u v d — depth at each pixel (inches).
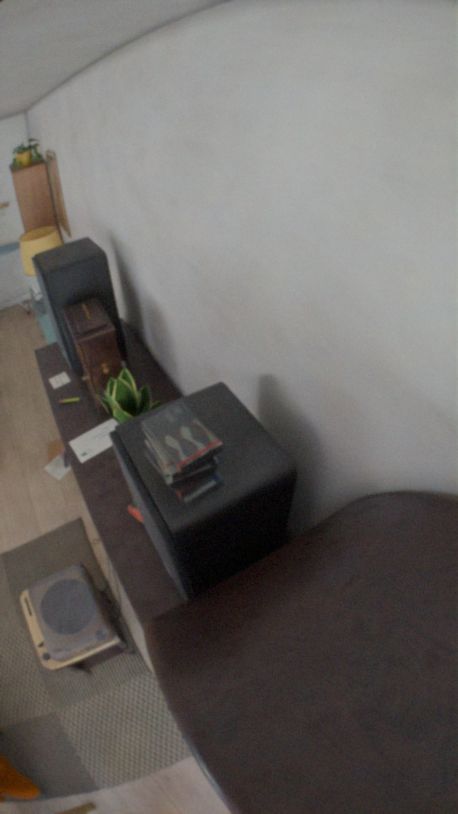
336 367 23.27
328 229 18.85
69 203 84.14
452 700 8.64
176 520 22.38
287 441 32.99
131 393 40.65
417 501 19.05
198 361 44.66
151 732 60.92
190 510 22.83
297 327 25.15
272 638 13.48
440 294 14.74
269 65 15.67
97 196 57.24
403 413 19.67
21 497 100.62
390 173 13.94
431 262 14.43
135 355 62.50
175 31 19.79
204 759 8.77
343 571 16.03
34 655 70.31
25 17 8.53
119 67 30.27
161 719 63.21
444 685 9.21
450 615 11.53
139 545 39.75
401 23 8.38
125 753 56.80
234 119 20.62
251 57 16.25
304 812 6.55
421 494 19.61
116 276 65.39
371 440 22.97
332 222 18.36
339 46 11.67
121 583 36.69
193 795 50.82
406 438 20.15
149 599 35.60
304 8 11.18
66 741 56.77
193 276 36.36
